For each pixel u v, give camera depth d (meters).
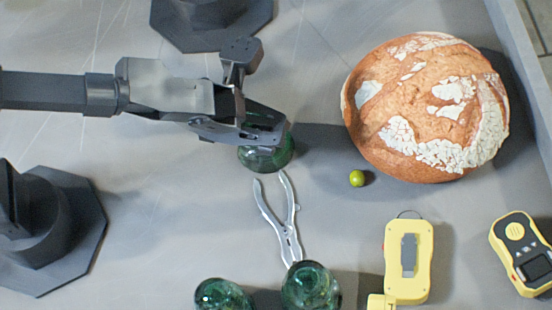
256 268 1.220
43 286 1.231
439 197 1.236
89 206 1.278
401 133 1.178
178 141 1.320
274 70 1.356
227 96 1.057
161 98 0.986
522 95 1.277
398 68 1.206
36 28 1.447
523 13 2.185
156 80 0.989
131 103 0.972
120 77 0.976
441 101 1.169
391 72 1.205
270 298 1.199
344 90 1.267
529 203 1.217
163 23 1.407
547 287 1.135
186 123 1.142
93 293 1.229
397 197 1.243
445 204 1.231
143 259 1.244
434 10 1.374
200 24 1.376
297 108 1.323
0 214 1.108
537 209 1.211
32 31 1.445
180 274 1.228
